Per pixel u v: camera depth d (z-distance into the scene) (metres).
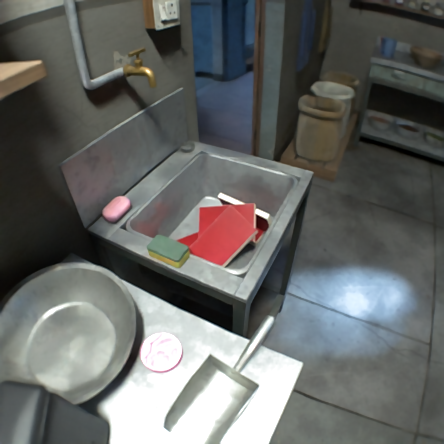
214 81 3.989
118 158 0.825
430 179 2.329
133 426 0.468
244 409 0.460
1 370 0.471
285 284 1.387
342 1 2.365
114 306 0.615
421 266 1.680
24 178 0.592
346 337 1.396
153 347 0.568
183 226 1.064
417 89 2.077
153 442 0.449
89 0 0.555
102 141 0.749
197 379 0.511
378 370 1.260
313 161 2.313
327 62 2.842
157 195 0.891
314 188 2.233
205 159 1.056
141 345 0.583
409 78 2.058
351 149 2.648
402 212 2.036
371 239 1.854
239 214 0.909
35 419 0.269
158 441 0.451
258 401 0.501
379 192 2.196
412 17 2.147
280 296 1.400
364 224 1.952
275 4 1.555
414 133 2.410
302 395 1.210
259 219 0.951
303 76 2.382
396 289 1.576
